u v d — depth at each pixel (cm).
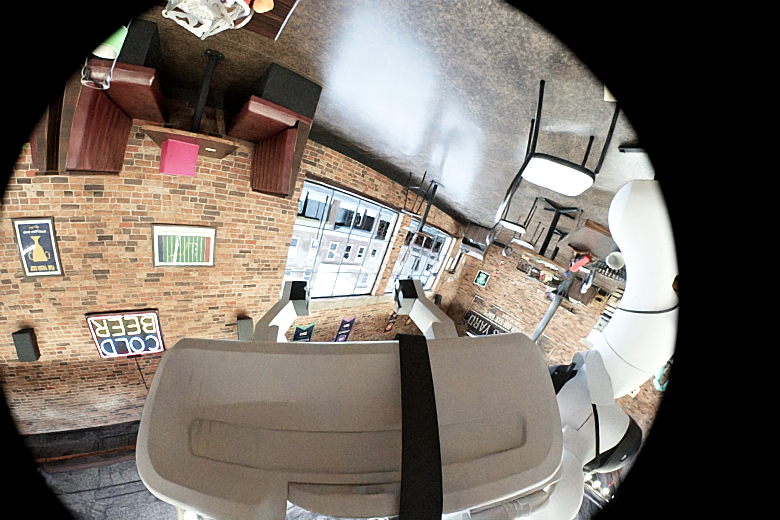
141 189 171.8
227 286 299.7
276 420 7.0
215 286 287.7
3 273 91.6
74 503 116.5
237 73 119.9
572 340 574.9
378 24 58.0
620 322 16.1
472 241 608.9
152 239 203.4
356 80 114.1
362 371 8.1
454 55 63.1
